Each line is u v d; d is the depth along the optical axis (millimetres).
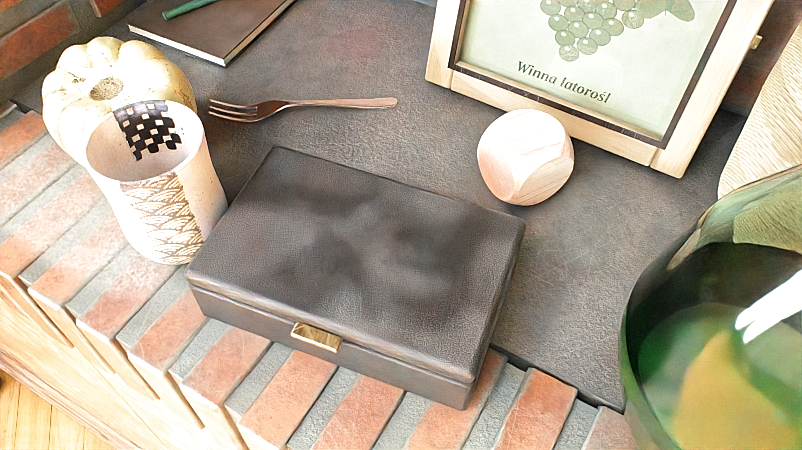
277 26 576
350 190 396
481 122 505
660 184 469
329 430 358
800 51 350
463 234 377
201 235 398
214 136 492
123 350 405
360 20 583
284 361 384
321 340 341
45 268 422
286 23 579
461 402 351
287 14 587
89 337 406
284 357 386
